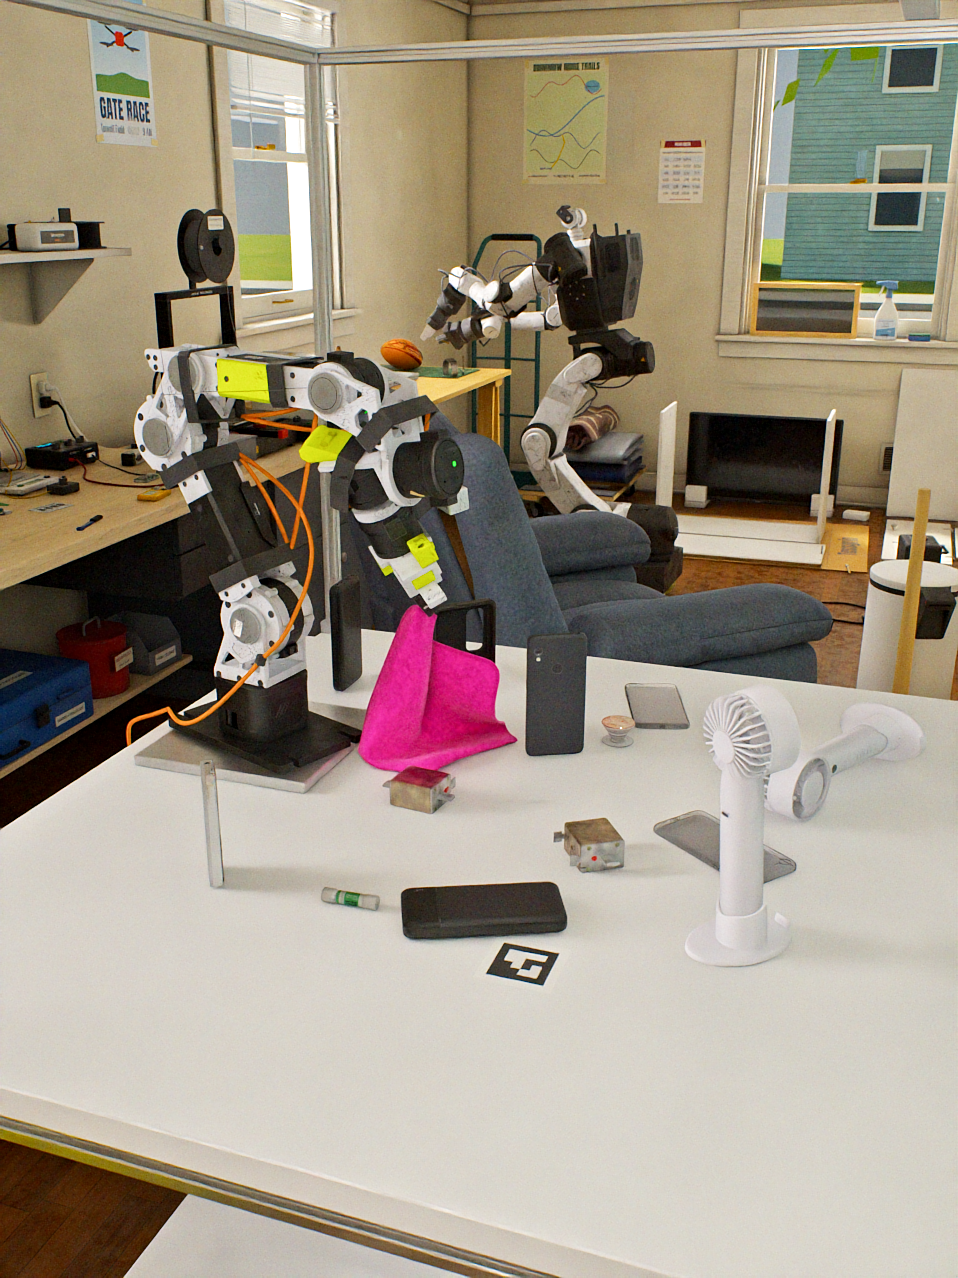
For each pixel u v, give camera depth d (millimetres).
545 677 1411
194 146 3982
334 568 1839
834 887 1167
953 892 1159
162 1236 1519
